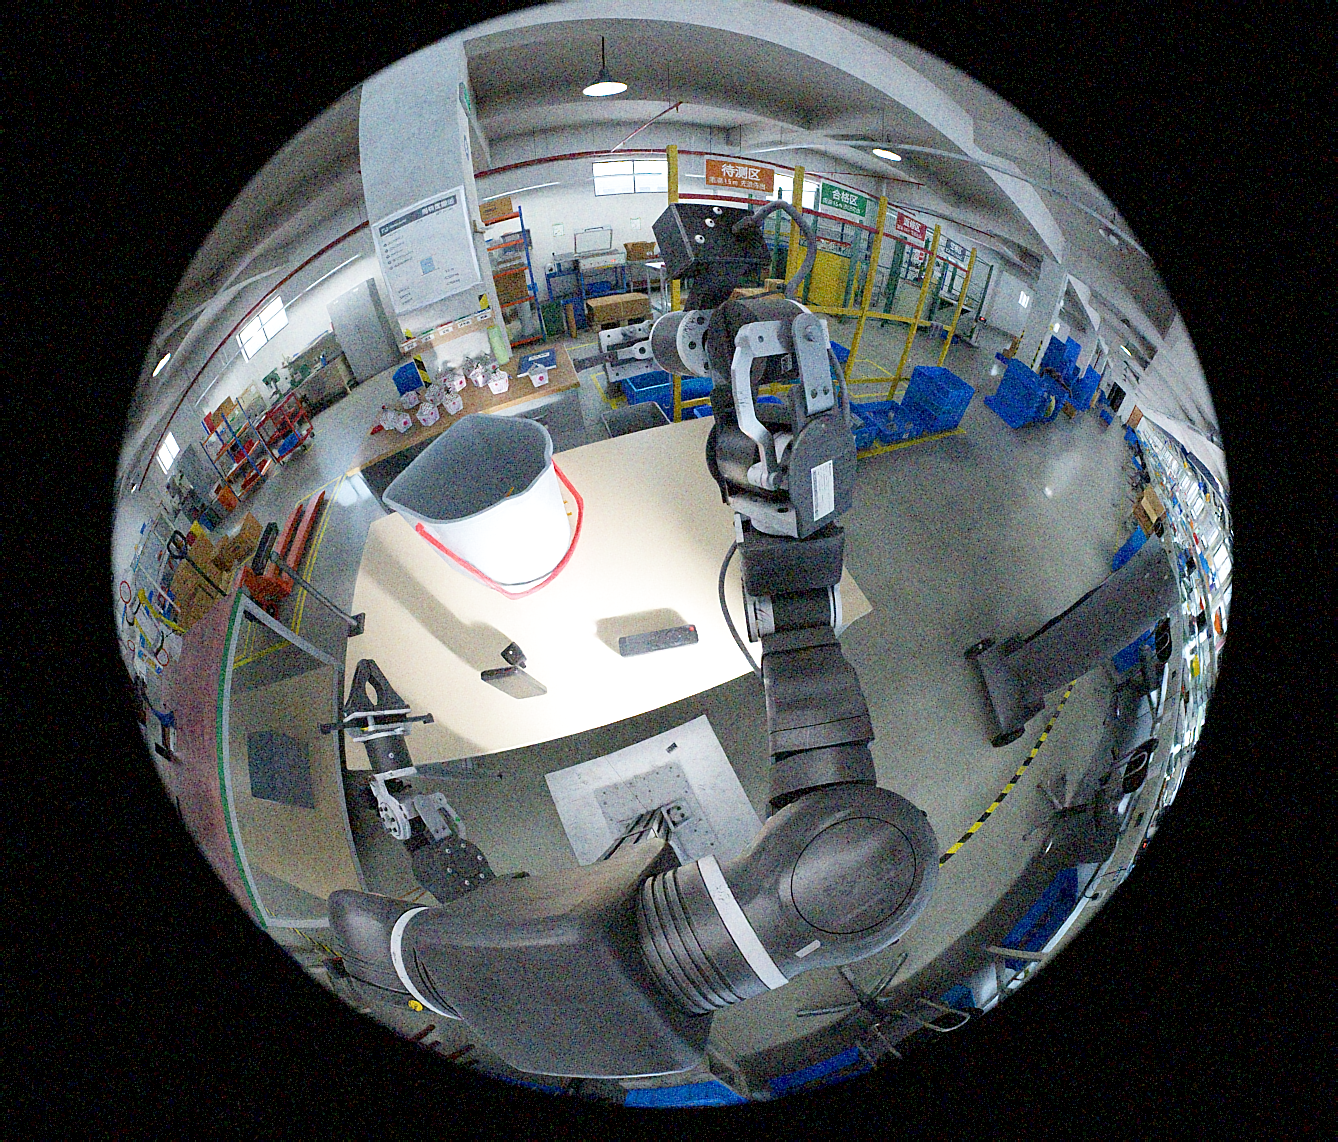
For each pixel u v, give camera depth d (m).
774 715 0.185
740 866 0.113
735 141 2.991
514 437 0.685
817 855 0.100
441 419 1.196
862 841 0.099
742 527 0.268
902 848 0.089
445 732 0.511
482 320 1.287
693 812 0.651
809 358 0.155
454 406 1.193
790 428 0.214
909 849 0.087
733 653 0.614
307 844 0.468
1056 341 3.794
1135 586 0.387
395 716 0.299
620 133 2.709
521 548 0.602
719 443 0.238
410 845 0.219
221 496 2.101
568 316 3.419
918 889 0.069
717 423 0.237
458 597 0.692
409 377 3.137
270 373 2.640
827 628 0.260
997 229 2.297
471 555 0.568
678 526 0.798
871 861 0.090
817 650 0.245
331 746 0.822
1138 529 1.063
